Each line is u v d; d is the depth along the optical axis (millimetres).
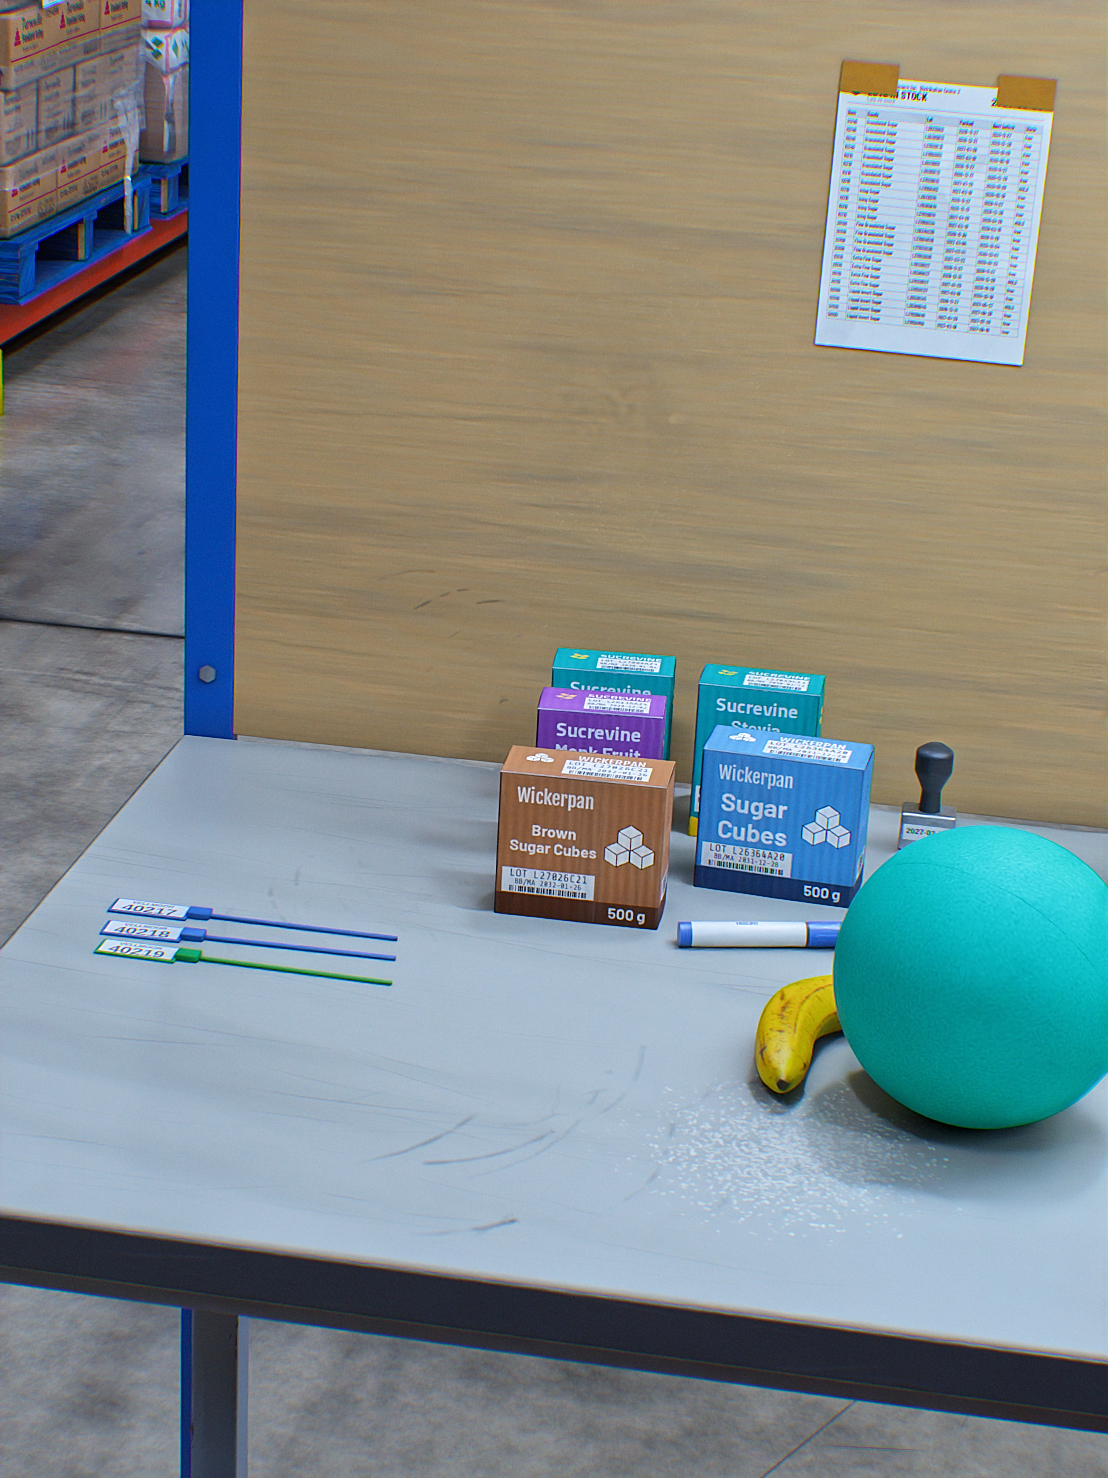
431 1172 1665
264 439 2222
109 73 7211
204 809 2165
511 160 2118
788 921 2024
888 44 2045
